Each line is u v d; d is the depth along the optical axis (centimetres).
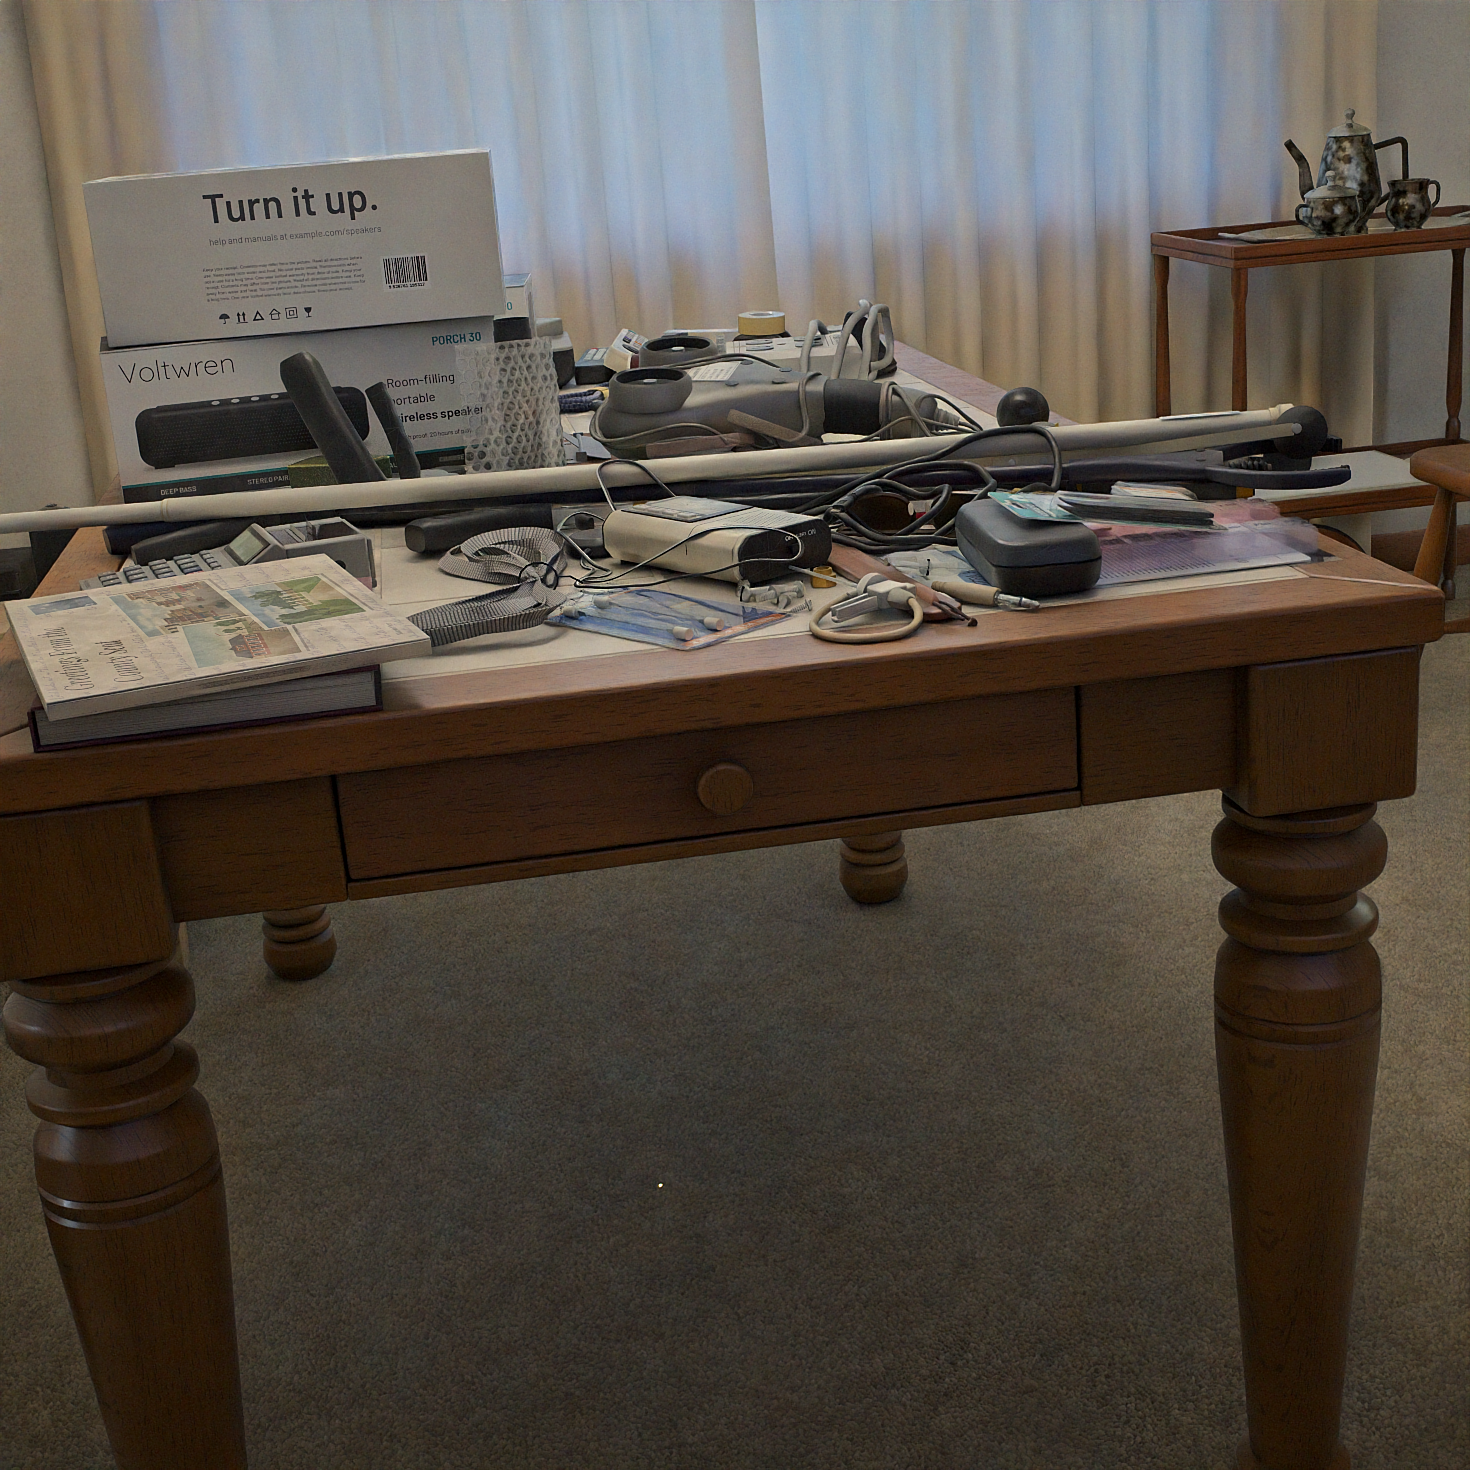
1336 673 129.4
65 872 119.5
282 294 186.1
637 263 381.6
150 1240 127.4
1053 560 131.4
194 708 117.8
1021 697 128.6
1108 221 398.1
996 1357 183.8
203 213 183.3
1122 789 131.7
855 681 123.1
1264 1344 147.5
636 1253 203.9
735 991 261.1
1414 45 406.3
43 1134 127.8
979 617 129.5
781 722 126.4
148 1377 130.6
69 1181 126.0
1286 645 127.2
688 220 384.5
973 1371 181.9
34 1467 178.4
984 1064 237.1
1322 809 133.5
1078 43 380.9
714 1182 216.1
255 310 186.2
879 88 383.8
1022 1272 195.9
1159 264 383.5
